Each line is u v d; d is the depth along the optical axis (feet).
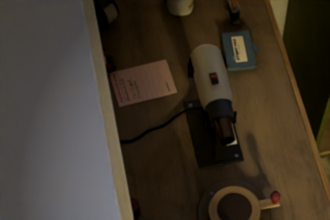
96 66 3.666
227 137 4.533
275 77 5.523
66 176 2.226
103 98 3.582
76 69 2.408
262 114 5.362
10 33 2.457
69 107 2.339
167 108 5.331
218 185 5.026
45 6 2.520
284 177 5.134
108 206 2.190
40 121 2.308
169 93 5.386
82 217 2.167
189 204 4.988
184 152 5.172
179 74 5.476
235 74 5.510
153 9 5.743
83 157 2.260
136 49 5.555
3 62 2.402
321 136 7.793
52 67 2.406
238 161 5.156
